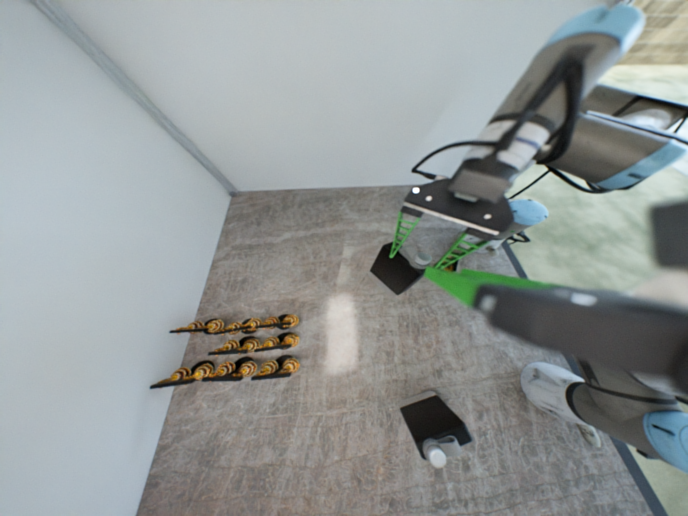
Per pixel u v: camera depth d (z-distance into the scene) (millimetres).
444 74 395
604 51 142
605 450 377
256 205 680
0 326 219
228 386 418
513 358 454
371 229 636
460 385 426
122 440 319
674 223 81
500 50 363
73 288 279
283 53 347
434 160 629
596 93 290
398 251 297
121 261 341
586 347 81
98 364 298
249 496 340
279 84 393
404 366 443
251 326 413
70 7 281
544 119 165
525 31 340
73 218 286
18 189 240
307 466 360
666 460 244
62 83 288
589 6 315
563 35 149
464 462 366
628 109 278
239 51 340
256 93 406
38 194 255
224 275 546
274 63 359
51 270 260
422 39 341
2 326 220
